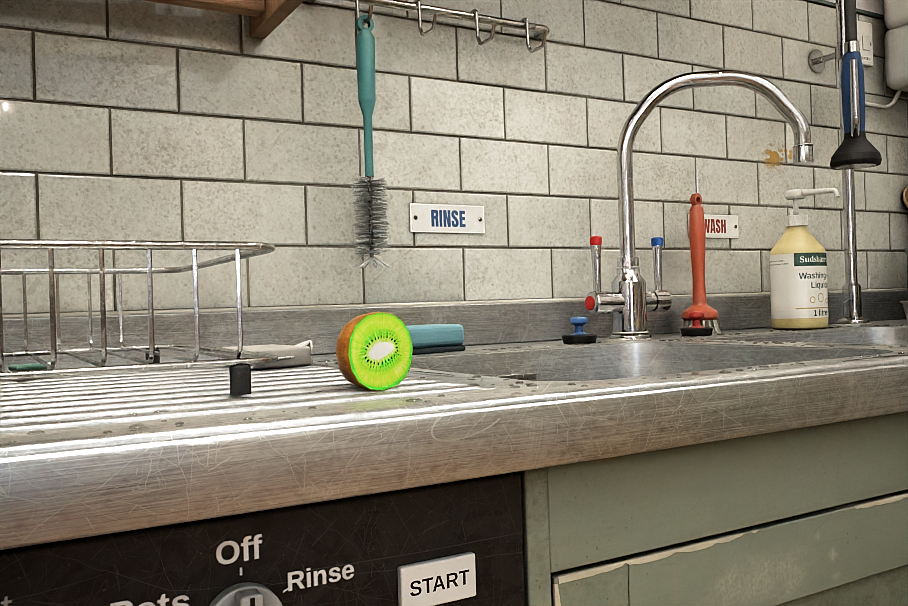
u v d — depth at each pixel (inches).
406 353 23.50
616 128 52.68
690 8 56.27
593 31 51.91
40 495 14.28
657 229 54.29
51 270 19.88
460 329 41.53
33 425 17.33
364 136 41.37
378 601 18.69
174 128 39.15
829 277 62.93
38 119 36.29
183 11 39.48
